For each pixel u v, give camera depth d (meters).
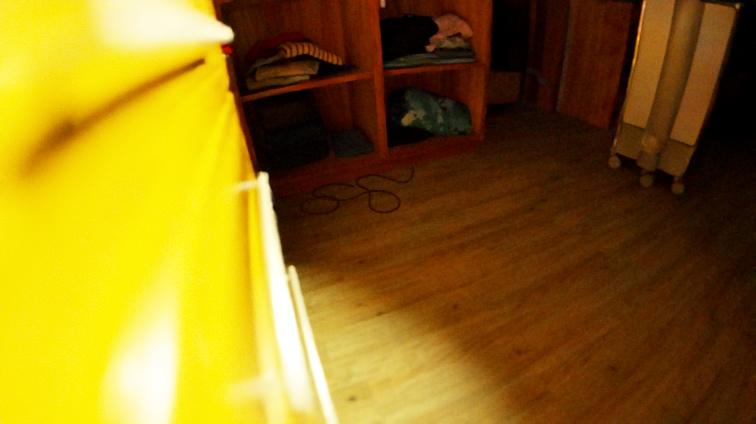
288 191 1.265
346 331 0.714
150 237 0.117
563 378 0.534
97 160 0.088
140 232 0.109
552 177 1.215
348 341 0.690
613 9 1.302
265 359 0.285
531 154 1.415
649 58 0.836
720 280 0.615
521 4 2.848
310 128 1.148
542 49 1.982
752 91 1.959
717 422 0.338
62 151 0.067
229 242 0.273
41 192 0.056
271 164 1.321
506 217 1.016
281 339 0.232
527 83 2.108
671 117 0.852
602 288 0.706
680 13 0.651
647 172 1.058
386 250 0.941
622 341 0.566
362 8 0.992
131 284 0.092
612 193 1.073
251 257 0.371
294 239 1.027
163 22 0.079
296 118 1.140
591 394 0.489
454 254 0.896
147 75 0.144
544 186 1.160
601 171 1.230
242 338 0.218
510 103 2.129
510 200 1.099
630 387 0.473
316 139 1.204
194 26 0.129
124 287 0.087
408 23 1.134
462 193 1.167
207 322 0.169
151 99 0.147
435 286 0.803
